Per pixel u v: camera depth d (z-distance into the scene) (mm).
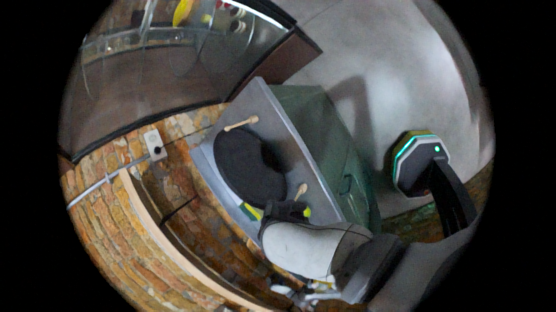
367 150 1041
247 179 516
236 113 423
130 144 415
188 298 246
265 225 124
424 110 627
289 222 114
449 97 407
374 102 876
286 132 354
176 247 254
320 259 76
